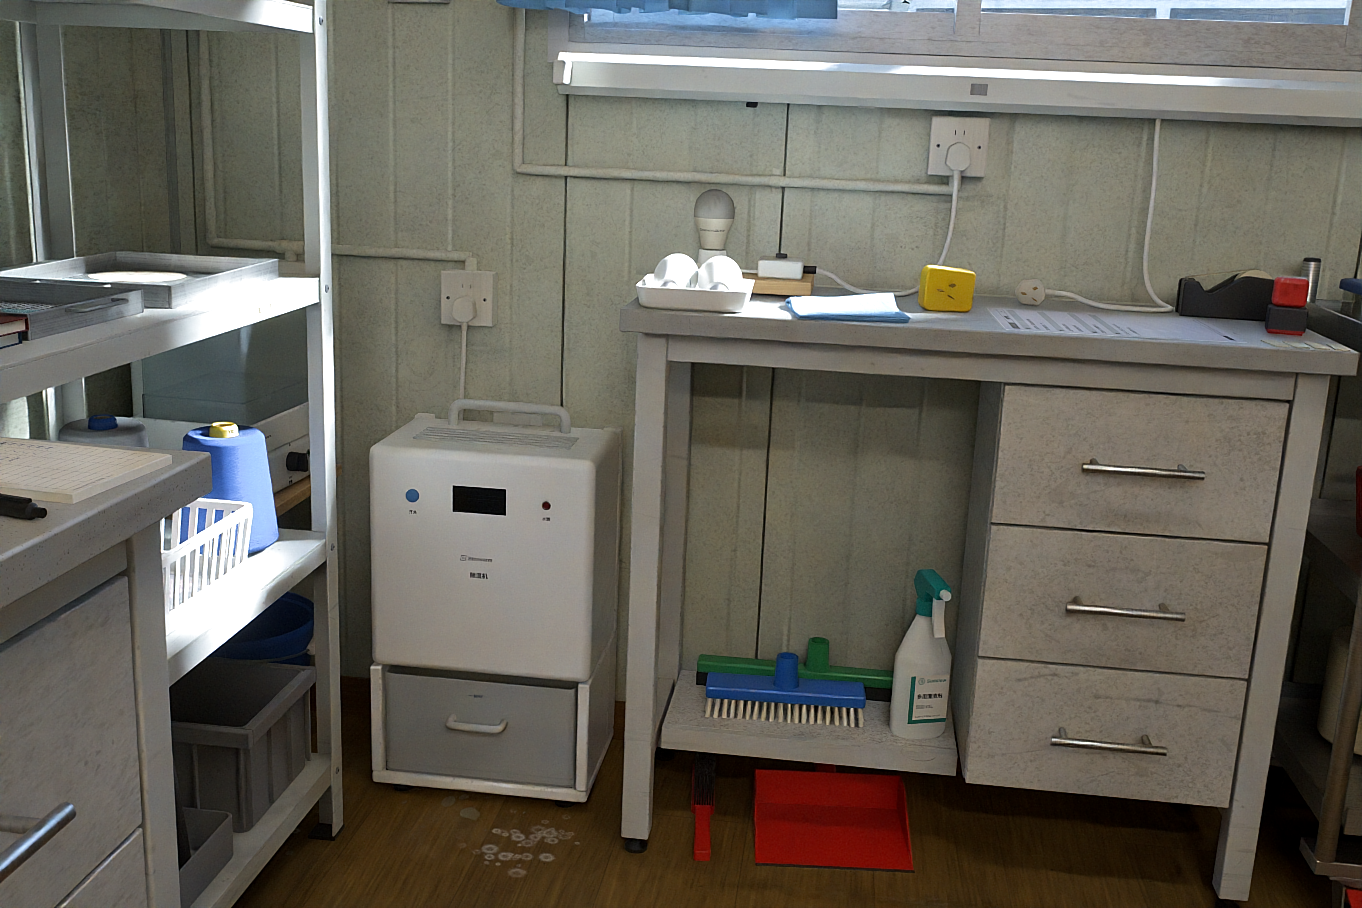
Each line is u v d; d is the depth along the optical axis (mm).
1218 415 1722
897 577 2206
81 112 1937
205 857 1612
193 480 933
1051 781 1864
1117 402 1734
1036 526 1797
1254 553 1757
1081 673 1823
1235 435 1725
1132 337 1695
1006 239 2061
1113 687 1822
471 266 2156
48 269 1605
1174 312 1962
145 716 950
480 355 2206
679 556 2168
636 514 1847
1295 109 1914
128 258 1759
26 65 1765
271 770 1794
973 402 2125
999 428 1773
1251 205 2007
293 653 2130
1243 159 1993
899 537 2190
